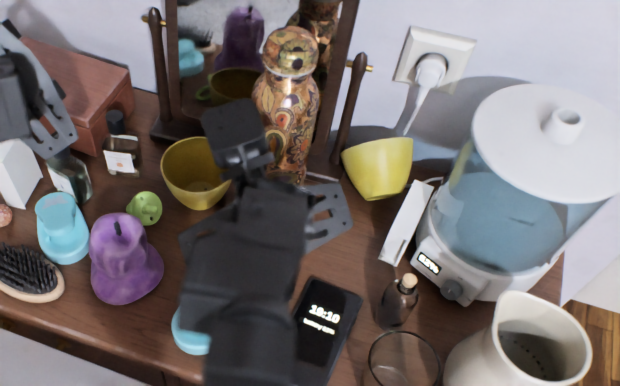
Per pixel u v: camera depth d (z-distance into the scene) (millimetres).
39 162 857
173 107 830
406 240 715
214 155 466
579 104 612
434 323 724
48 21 927
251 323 304
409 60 740
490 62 719
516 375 519
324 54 691
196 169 825
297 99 636
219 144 460
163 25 735
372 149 755
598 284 994
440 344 709
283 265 333
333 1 638
